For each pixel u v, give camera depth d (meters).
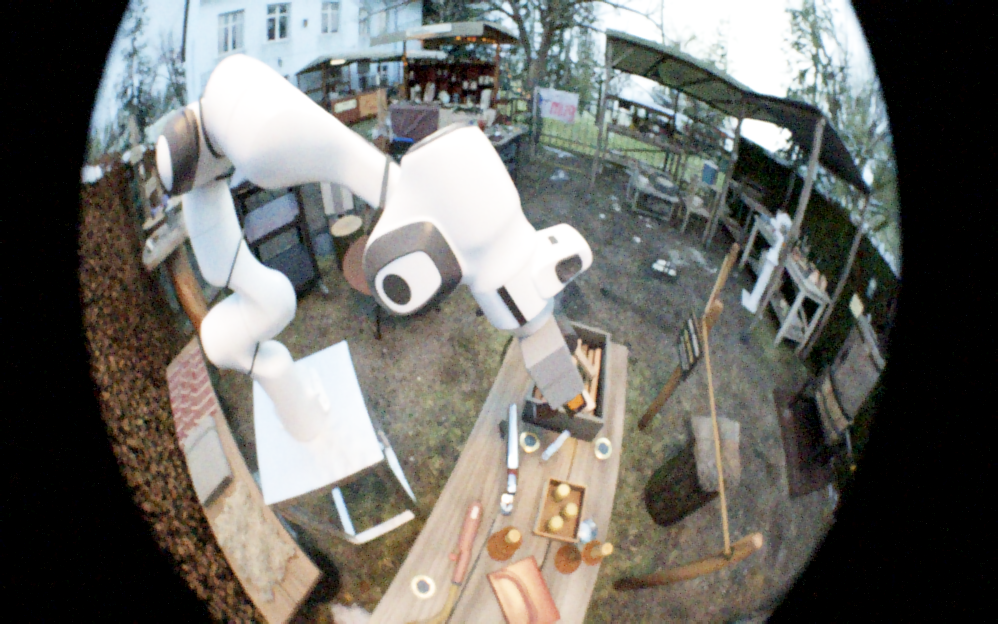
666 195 3.339
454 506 0.417
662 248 3.051
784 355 1.500
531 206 3.629
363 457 0.522
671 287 2.440
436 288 0.236
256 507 0.461
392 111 5.192
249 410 1.106
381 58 9.287
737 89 2.089
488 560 0.334
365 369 1.592
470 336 1.909
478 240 0.229
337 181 0.315
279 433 0.494
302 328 1.734
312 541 0.698
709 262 2.875
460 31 3.497
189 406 0.584
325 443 0.522
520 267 0.245
